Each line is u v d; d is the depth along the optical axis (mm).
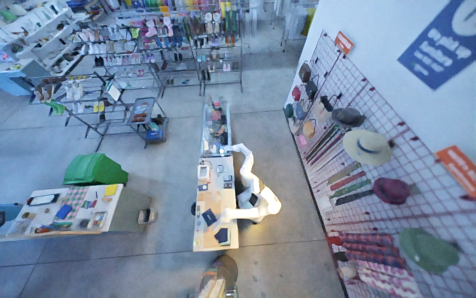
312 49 2485
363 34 1547
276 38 6262
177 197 2913
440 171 1041
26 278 2322
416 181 1184
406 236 1003
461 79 917
